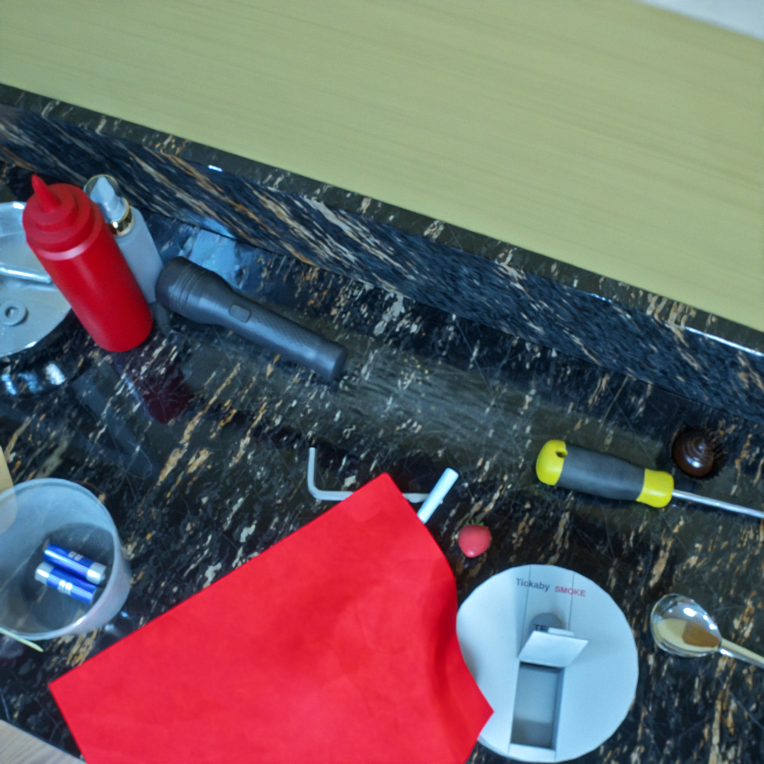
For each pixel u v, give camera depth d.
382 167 0.607
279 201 0.663
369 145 0.590
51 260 0.567
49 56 0.640
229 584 0.629
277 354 0.704
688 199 0.511
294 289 0.728
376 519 0.640
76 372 0.700
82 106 0.688
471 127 0.533
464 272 0.650
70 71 0.648
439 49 0.484
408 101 0.534
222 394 0.690
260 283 0.731
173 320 0.718
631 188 0.523
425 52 0.490
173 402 0.688
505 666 0.565
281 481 0.661
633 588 0.623
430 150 0.569
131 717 0.592
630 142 0.489
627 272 0.602
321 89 0.556
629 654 0.566
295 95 0.572
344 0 0.478
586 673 0.562
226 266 0.738
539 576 0.589
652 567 0.629
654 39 0.418
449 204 0.615
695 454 0.634
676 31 0.408
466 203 0.606
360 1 0.474
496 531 0.642
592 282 0.612
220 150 0.665
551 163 0.533
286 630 0.611
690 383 0.660
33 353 0.692
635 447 0.667
